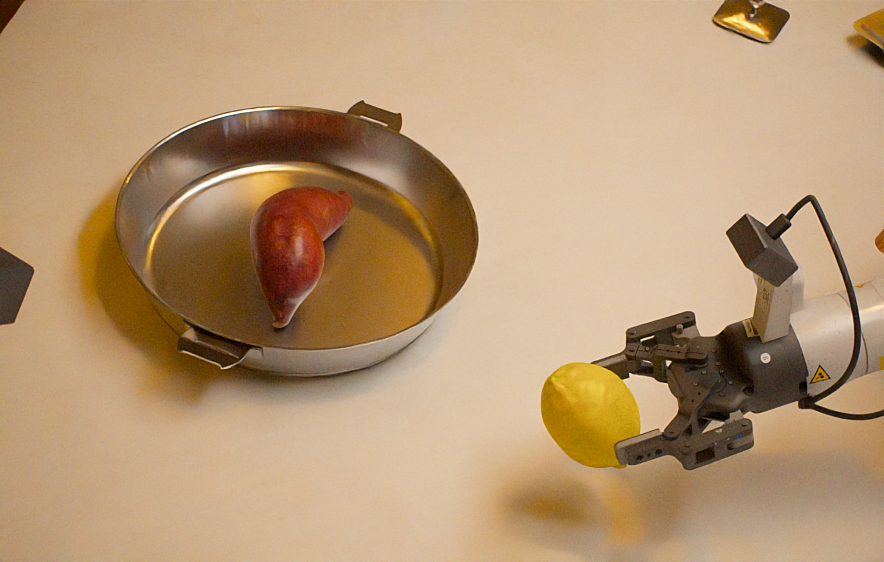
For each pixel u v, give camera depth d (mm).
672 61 1923
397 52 1872
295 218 1525
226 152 1674
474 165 1751
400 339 1503
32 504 1381
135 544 1366
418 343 1562
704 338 1401
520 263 1655
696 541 1437
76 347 1507
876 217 1771
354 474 1444
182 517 1390
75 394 1469
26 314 1528
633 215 1726
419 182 1666
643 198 1747
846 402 1575
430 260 1632
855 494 1496
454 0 1956
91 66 1790
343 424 1482
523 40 1917
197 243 1610
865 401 1579
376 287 1597
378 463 1455
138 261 1568
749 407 1360
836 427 1551
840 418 1405
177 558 1361
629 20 1970
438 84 1840
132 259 1541
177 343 1526
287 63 1834
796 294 1355
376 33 1892
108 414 1458
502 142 1783
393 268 1618
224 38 1852
